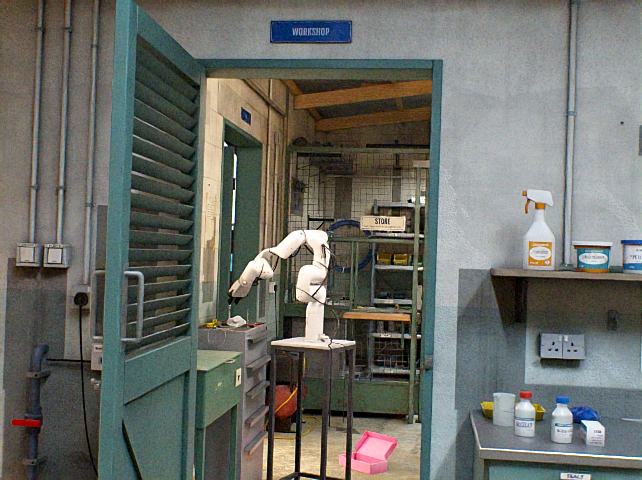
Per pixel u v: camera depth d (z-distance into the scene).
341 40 3.068
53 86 3.215
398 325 9.441
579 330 2.946
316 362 7.317
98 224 3.181
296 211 7.990
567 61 2.969
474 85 3.009
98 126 3.189
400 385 7.109
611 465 2.333
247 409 4.517
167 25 3.162
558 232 2.962
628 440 2.548
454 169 3.013
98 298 3.176
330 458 5.739
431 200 3.015
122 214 2.249
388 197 9.837
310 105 7.624
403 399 7.110
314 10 3.090
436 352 3.009
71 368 3.184
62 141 3.182
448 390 3.000
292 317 7.248
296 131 7.846
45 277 3.205
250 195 6.288
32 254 3.161
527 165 2.980
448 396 3.000
